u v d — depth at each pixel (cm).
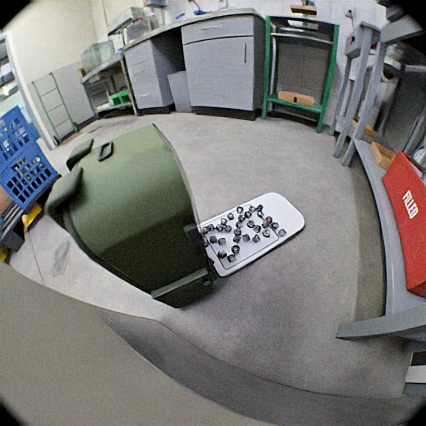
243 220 47.4
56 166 105.6
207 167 70.6
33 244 49.6
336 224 47.1
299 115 123.5
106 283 39.7
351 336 20.9
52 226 56.0
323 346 25.6
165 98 125.2
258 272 40.3
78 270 42.1
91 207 11.7
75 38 84.3
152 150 13.8
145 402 5.3
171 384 9.3
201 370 16.1
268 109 134.1
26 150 40.5
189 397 8.3
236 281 39.3
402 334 10.5
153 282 22.6
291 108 122.6
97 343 8.6
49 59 76.1
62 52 85.2
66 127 166.6
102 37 110.9
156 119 132.1
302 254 42.0
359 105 81.3
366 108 41.9
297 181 61.8
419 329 6.9
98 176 12.4
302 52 75.7
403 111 40.2
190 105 126.1
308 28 51.1
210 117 118.7
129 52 87.8
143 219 13.7
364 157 43.8
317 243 43.6
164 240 16.7
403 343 16.5
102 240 12.7
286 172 65.8
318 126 93.2
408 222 19.6
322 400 12.8
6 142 29.1
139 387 6.6
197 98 108.4
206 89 99.0
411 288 13.6
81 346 6.7
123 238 13.6
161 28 63.0
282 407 10.0
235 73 80.5
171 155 13.9
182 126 109.1
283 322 31.4
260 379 21.3
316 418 6.7
